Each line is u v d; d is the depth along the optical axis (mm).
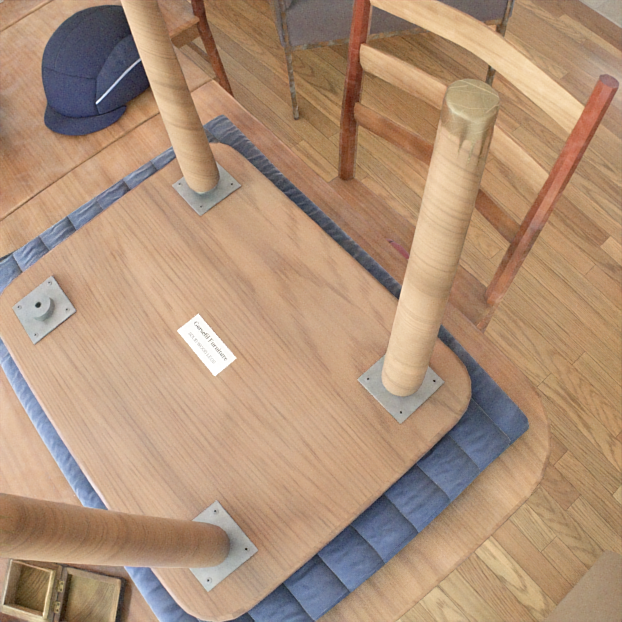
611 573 930
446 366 584
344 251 652
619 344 1405
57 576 539
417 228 312
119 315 633
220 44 1995
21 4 1019
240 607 491
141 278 652
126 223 688
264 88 1876
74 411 586
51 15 992
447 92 224
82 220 722
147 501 540
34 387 600
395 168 1693
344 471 543
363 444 554
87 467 558
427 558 550
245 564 509
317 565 525
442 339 619
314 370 591
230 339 612
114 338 621
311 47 1560
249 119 822
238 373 595
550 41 1917
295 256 652
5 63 940
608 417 1324
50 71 778
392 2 758
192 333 617
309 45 1551
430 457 565
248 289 637
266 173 734
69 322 633
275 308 625
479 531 558
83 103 801
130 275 655
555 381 1377
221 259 656
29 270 668
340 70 1893
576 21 1966
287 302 627
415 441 552
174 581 504
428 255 317
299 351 601
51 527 208
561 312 1457
